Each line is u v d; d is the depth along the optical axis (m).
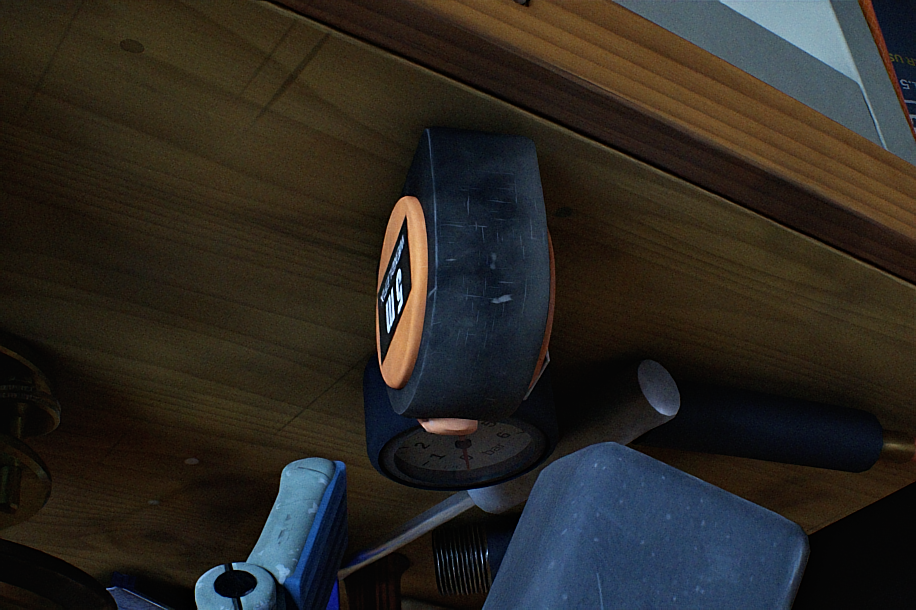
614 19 0.350
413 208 0.320
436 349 0.308
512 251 0.310
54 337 0.402
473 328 0.307
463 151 0.322
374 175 0.347
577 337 0.435
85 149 0.325
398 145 0.337
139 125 0.319
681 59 0.363
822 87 0.550
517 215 0.315
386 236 0.350
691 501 0.108
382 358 0.342
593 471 0.108
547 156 0.348
